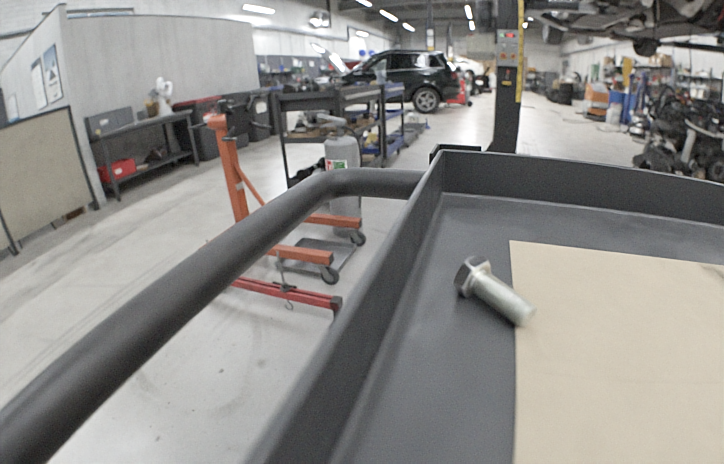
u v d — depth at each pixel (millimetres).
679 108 1682
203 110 4072
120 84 3356
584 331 119
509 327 129
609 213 223
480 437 86
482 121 6419
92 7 4198
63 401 72
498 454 80
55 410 68
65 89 2371
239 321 1369
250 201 2737
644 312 122
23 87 2730
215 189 3135
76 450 717
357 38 16567
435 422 93
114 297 1526
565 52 19094
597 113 7073
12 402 60
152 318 111
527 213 230
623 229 198
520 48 2867
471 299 147
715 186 179
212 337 1276
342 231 2024
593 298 137
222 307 1459
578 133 5344
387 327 131
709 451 57
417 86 7328
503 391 101
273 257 1862
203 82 4733
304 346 1229
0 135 1753
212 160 4424
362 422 95
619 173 212
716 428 62
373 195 257
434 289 156
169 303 119
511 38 2777
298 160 3953
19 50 2465
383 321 125
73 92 2414
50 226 2612
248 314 1411
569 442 78
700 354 92
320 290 1558
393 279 132
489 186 256
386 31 21152
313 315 1395
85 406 78
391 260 125
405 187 242
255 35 9059
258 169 3706
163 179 3734
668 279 141
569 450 76
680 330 107
